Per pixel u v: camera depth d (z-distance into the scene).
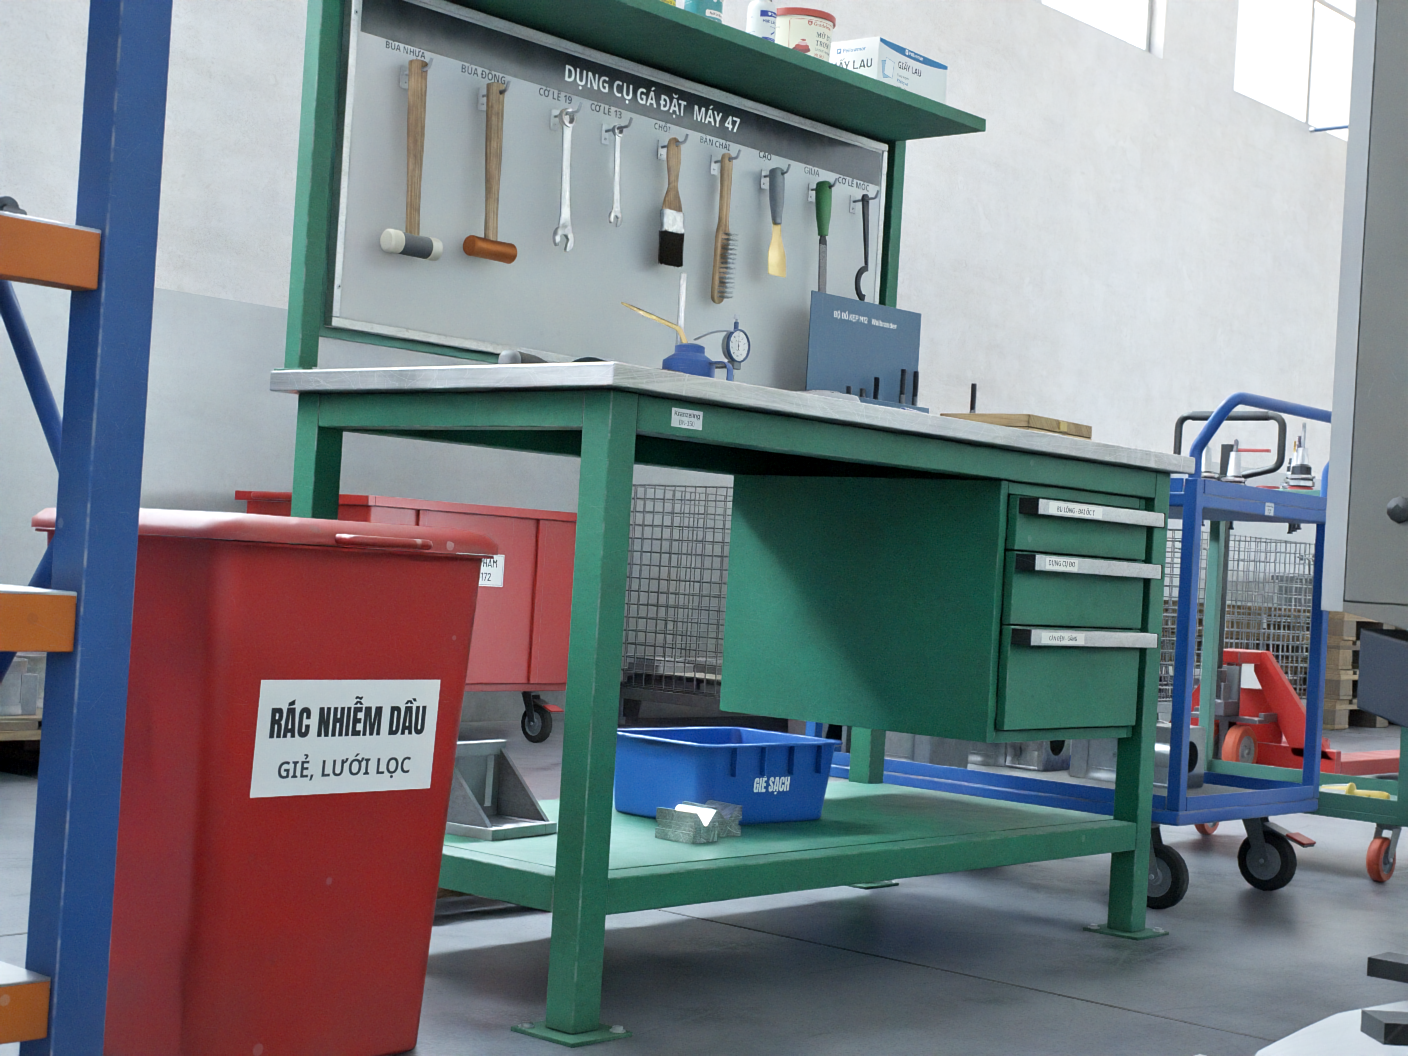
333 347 6.840
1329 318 12.454
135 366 2.081
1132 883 3.641
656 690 7.523
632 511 7.635
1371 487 1.082
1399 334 1.077
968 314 9.597
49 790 2.064
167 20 2.096
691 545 8.204
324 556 2.323
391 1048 2.458
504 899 2.691
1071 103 10.203
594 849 2.615
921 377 9.335
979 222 9.639
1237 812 4.053
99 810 2.067
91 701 2.056
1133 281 10.710
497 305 3.321
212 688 2.241
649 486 8.010
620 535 2.632
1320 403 12.401
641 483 7.975
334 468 3.027
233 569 2.237
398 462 7.064
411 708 2.436
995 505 3.322
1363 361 1.089
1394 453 1.075
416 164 3.126
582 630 2.622
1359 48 1.100
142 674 2.320
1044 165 10.039
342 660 2.354
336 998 2.389
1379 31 1.093
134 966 2.327
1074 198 10.254
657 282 3.602
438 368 2.787
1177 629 3.898
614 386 2.580
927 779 4.255
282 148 6.660
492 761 3.067
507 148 3.326
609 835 2.635
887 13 9.053
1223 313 11.452
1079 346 10.336
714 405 2.762
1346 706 10.068
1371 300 1.088
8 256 1.982
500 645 6.466
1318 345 12.354
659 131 3.593
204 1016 2.260
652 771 3.256
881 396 3.947
